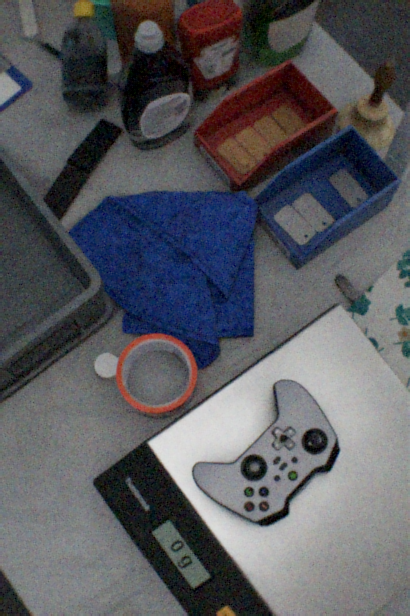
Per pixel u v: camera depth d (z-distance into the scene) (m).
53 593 0.822
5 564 0.832
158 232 0.926
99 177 0.975
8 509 0.852
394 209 0.957
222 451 0.801
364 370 0.825
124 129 0.996
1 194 0.957
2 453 0.872
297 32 0.958
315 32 1.042
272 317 0.917
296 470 0.754
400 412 0.810
